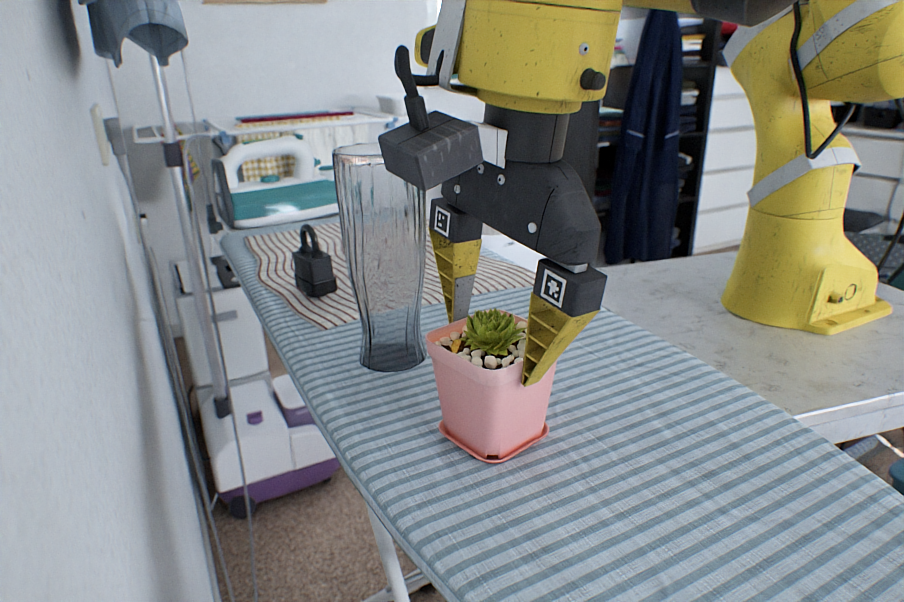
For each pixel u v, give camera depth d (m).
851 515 0.375
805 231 0.728
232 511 1.588
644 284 0.917
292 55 2.525
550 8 0.296
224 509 1.650
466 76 0.334
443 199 0.449
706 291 0.885
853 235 1.858
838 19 0.614
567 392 0.523
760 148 0.748
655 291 0.890
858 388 0.624
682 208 3.378
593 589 0.330
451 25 0.338
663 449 0.444
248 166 2.198
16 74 0.322
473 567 0.347
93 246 0.527
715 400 0.504
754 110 0.748
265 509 1.647
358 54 2.650
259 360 1.854
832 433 0.608
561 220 0.338
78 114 0.647
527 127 0.342
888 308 0.791
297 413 1.644
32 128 0.339
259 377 1.873
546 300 0.364
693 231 3.366
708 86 3.060
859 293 0.784
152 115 2.358
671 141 2.831
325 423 0.494
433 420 0.488
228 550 1.510
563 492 0.404
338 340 0.629
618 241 2.956
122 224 1.057
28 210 0.282
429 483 0.416
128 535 0.364
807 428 0.465
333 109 2.681
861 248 1.847
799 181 0.711
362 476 0.430
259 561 1.475
